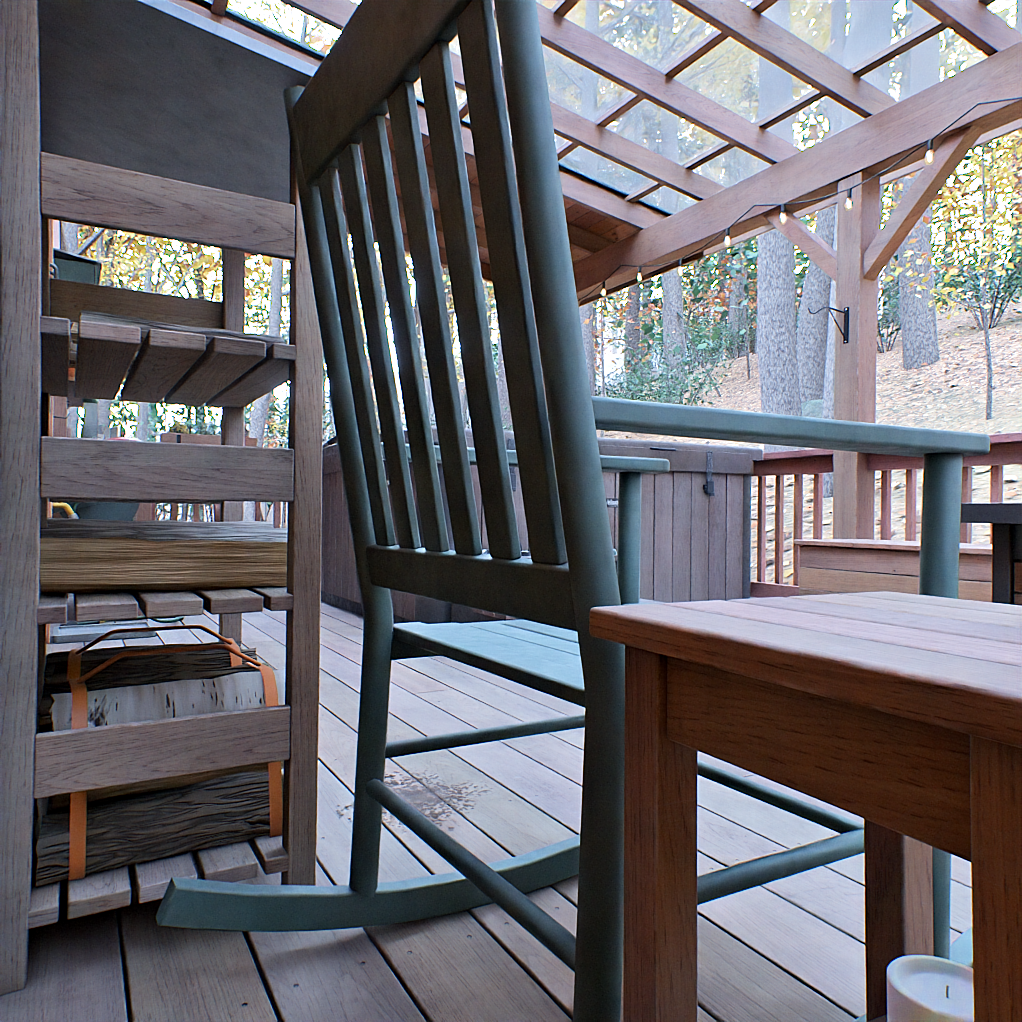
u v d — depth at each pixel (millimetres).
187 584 1147
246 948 1050
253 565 1187
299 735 1121
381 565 1022
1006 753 338
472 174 5337
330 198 974
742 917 1140
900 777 390
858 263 3960
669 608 579
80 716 1080
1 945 956
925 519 874
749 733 476
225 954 1037
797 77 3724
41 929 1101
